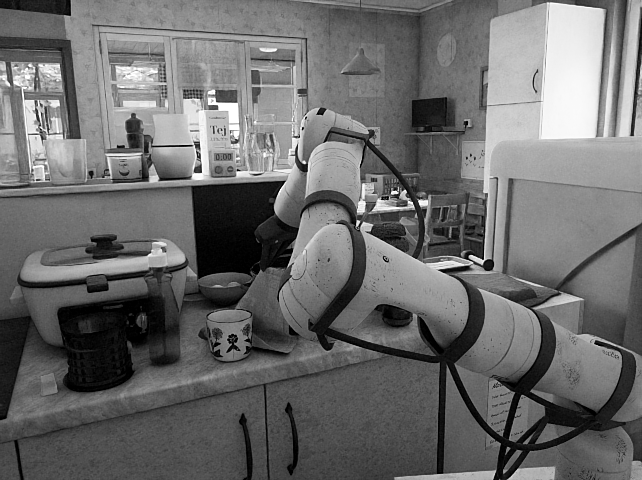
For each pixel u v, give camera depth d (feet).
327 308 1.562
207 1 14.940
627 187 4.843
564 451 2.317
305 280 1.605
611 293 5.217
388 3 16.902
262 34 15.762
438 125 16.771
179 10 14.667
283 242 3.109
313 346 3.459
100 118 14.288
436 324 1.720
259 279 3.367
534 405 4.792
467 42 15.947
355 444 3.642
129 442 2.959
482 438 4.576
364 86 17.494
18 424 2.641
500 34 12.258
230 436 3.222
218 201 4.628
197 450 3.144
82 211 4.175
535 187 5.837
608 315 5.272
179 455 3.101
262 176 4.716
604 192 5.107
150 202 4.384
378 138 18.052
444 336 1.768
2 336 3.686
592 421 2.077
